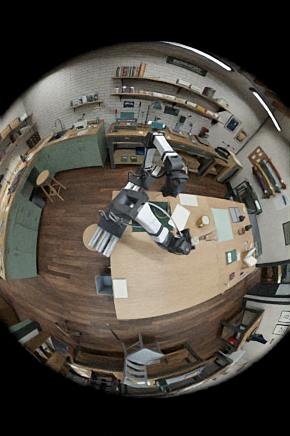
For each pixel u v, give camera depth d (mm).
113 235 679
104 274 1251
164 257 731
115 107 1052
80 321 930
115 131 1188
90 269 1333
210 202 993
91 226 950
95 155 1578
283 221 849
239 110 677
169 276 690
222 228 915
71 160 1510
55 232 1368
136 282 639
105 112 1106
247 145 1430
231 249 865
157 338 1044
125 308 555
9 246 457
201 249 803
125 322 1117
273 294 686
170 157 396
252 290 1500
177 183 428
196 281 705
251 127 908
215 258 799
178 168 422
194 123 1406
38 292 860
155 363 600
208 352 783
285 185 690
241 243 921
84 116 1042
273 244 1083
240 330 610
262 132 756
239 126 1076
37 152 831
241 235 959
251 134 1099
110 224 682
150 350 640
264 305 720
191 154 2304
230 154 1716
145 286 639
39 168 1050
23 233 807
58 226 1414
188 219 870
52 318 732
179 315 1285
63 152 1254
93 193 1735
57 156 1274
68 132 1070
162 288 652
